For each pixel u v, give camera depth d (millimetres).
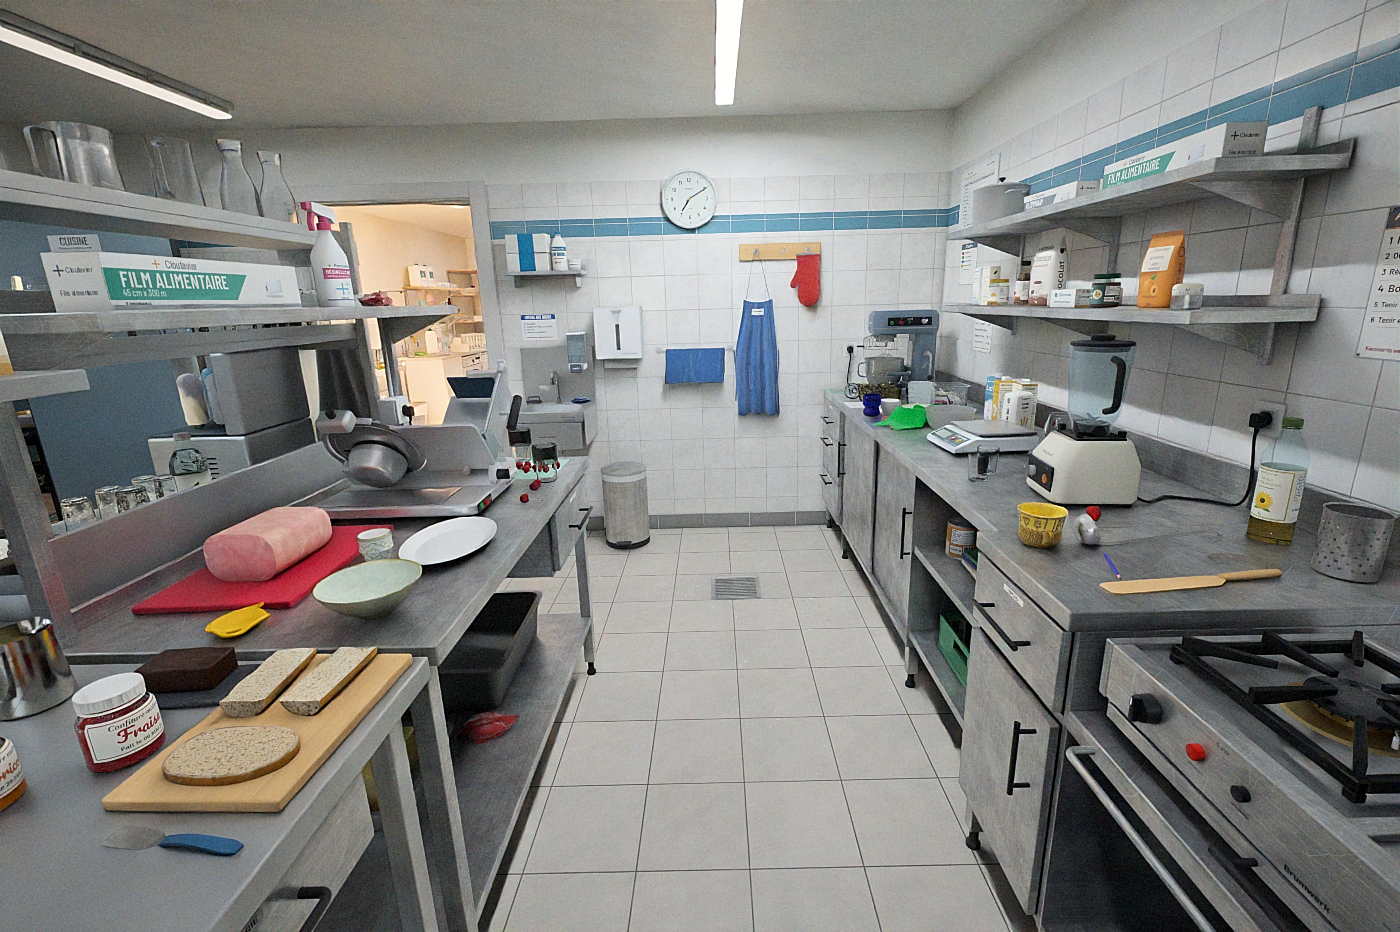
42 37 2159
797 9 2189
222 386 1848
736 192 3535
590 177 3515
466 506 1608
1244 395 1598
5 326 903
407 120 3360
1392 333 1244
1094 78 2184
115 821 693
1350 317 1327
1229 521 1486
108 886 614
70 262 986
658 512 4019
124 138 3463
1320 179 1384
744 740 2084
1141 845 872
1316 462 1410
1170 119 1829
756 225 3579
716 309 3697
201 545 1446
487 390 1903
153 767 749
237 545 1246
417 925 1069
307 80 2737
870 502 2802
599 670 2503
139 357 1334
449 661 2124
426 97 3001
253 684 869
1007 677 1332
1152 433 1938
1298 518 1431
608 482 3645
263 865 636
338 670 896
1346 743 816
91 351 1232
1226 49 1626
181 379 1937
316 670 899
